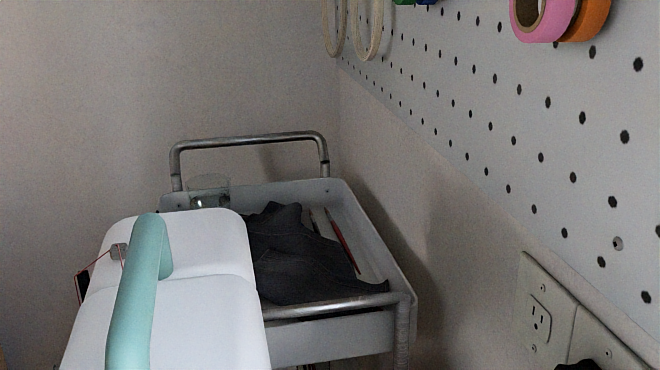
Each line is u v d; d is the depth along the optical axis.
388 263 0.786
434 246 0.731
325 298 0.733
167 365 0.265
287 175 1.241
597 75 0.357
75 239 1.198
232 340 0.281
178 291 0.321
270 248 0.863
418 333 0.829
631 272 0.343
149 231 0.292
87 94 1.096
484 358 0.614
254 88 1.156
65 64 1.068
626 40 0.329
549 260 0.471
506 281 0.549
